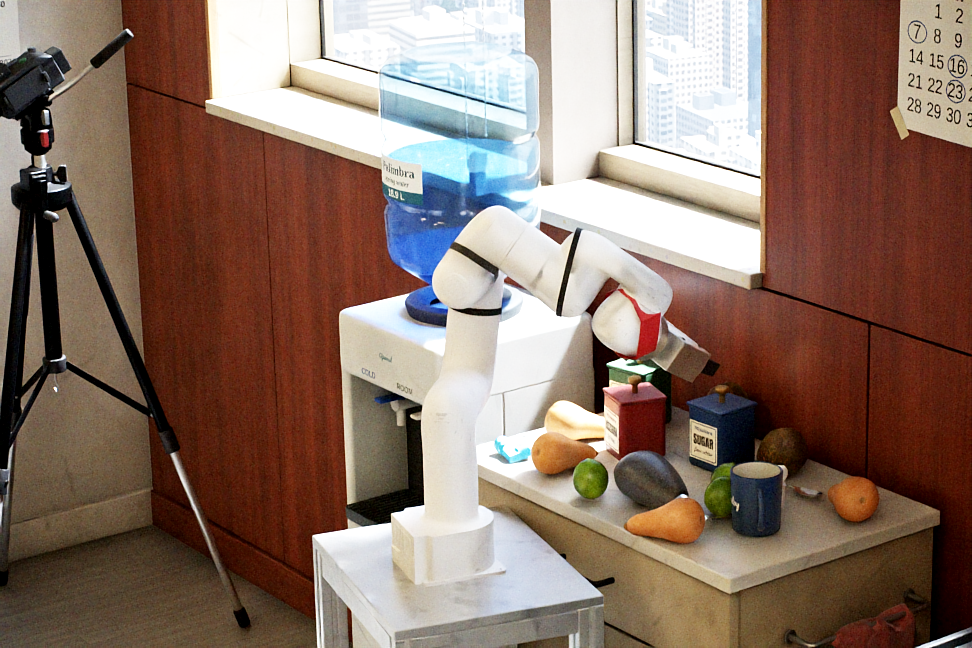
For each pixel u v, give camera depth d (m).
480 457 4.168
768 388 4.213
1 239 5.770
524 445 4.144
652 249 4.357
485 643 3.706
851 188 3.960
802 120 4.021
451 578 3.812
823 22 3.939
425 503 3.836
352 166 5.133
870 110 3.892
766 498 3.791
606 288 4.524
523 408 4.387
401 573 3.848
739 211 4.491
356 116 5.341
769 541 3.796
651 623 3.858
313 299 5.358
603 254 3.658
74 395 5.971
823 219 4.026
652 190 4.679
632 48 4.774
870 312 3.979
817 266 4.059
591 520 3.916
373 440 4.575
